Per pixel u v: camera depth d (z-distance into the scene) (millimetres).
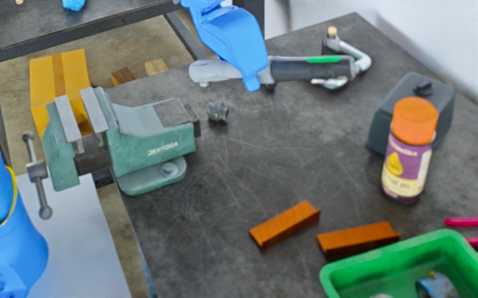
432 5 1271
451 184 1013
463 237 928
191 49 2619
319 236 959
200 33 929
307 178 1070
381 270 882
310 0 1793
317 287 897
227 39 754
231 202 1052
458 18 1205
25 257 1022
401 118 910
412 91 1081
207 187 1088
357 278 879
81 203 1181
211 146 1171
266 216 1016
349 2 1586
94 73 2837
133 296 1851
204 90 1314
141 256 1581
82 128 2458
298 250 953
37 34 1608
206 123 1227
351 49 1324
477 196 985
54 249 1100
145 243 1008
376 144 1090
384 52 1329
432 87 1075
